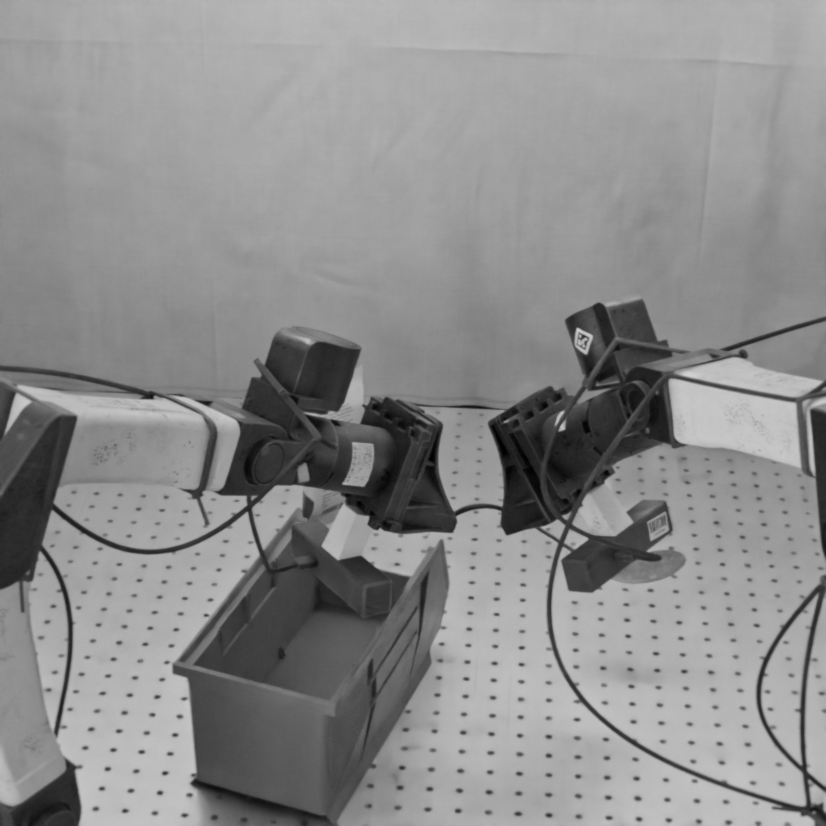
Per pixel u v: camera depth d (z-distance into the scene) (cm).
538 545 180.2
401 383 203.8
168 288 199.2
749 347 197.5
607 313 137.9
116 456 119.6
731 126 184.4
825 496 113.5
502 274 195.2
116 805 146.2
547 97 184.6
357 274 196.3
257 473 130.0
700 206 189.6
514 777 149.9
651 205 189.7
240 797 147.4
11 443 110.7
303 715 139.3
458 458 194.5
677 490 189.3
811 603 171.7
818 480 113.8
